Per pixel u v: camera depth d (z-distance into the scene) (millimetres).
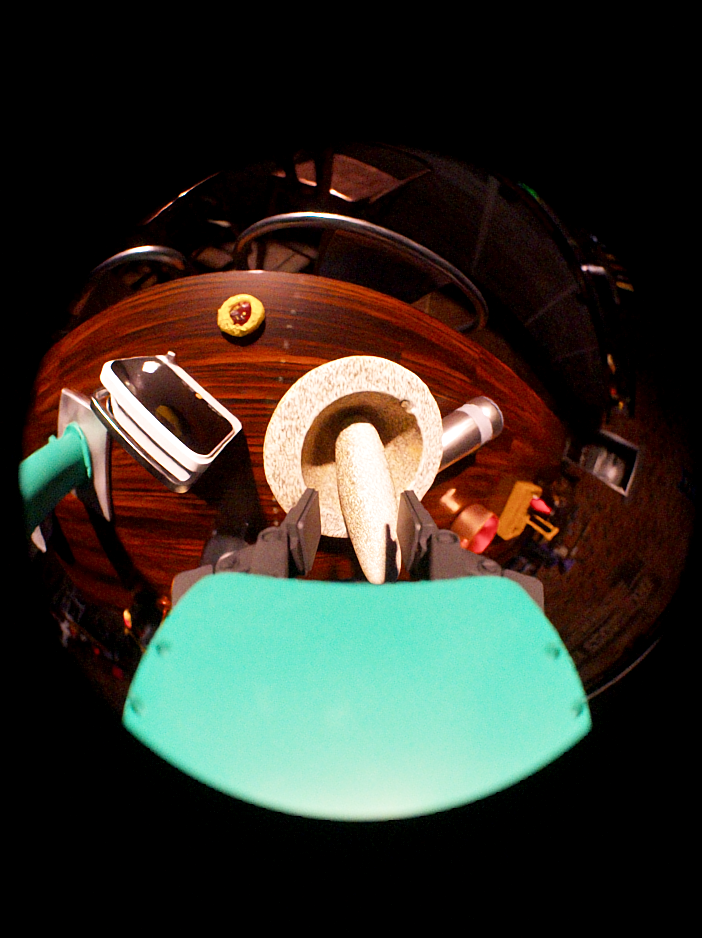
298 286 171
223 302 145
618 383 2047
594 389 1274
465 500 476
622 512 1630
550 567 3132
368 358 152
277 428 152
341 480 191
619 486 2657
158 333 121
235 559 64
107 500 152
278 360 214
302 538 82
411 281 218
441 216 326
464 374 315
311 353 224
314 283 175
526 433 478
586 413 2509
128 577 220
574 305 431
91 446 107
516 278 603
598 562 2066
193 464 124
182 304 118
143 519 210
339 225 99
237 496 270
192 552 274
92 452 111
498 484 516
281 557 62
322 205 167
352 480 182
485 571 60
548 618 2971
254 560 59
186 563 277
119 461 158
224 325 154
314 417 159
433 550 67
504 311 965
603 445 3089
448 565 59
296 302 183
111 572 189
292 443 162
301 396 148
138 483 189
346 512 184
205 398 183
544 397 1920
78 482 88
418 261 163
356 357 149
